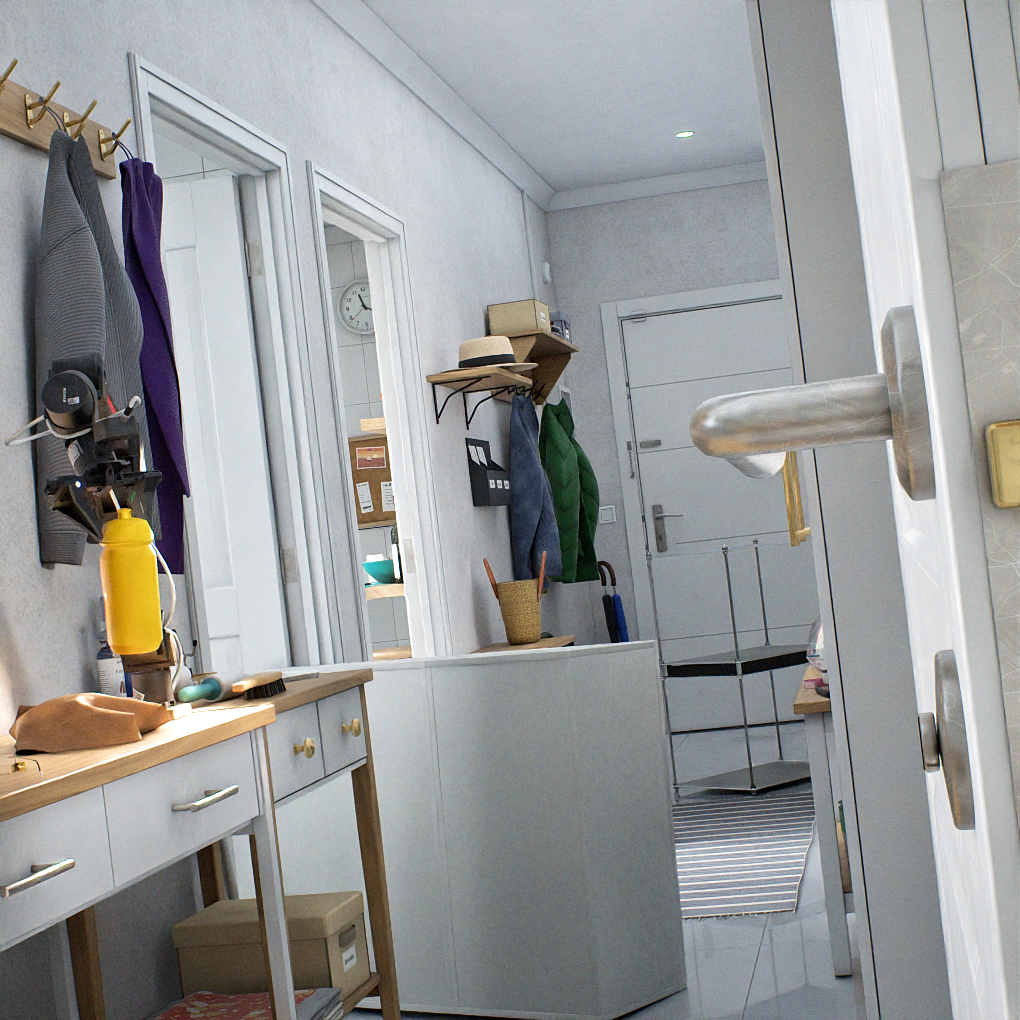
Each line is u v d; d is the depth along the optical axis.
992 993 0.489
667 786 4.065
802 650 6.922
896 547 2.709
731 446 0.498
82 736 2.501
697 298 9.021
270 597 4.755
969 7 0.431
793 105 2.734
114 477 2.472
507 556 7.202
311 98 5.201
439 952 4.007
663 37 6.445
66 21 3.541
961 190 0.431
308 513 4.781
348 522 5.045
